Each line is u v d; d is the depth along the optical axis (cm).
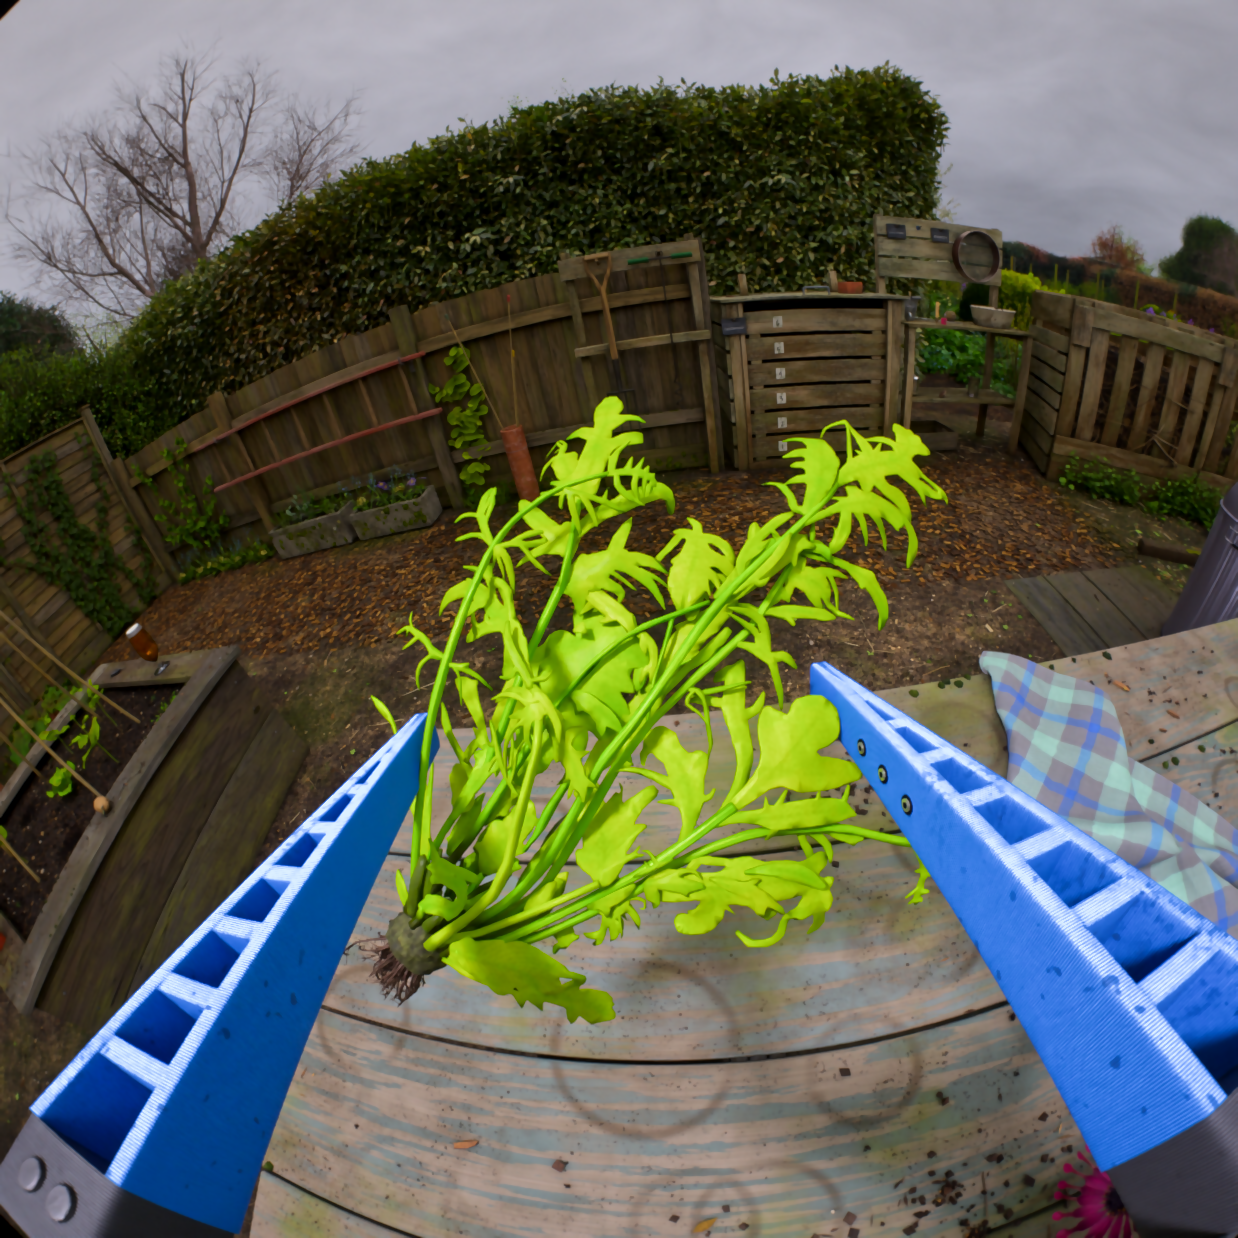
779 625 154.5
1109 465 182.0
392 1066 16.2
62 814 72.1
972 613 140.8
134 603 284.2
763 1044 16.1
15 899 47.2
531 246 291.1
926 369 405.5
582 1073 16.1
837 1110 12.8
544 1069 16.4
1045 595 139.8
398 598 211.7
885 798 7.6
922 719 28.7
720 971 19.4
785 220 267.7
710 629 11.0
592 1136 13.6
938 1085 12.3
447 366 239.2
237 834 102.1
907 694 30.7
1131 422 163.7
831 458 11.3
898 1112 11.9
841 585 166.4
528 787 8.8
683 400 251.1
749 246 301.5
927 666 127.5
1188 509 157.1
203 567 314.8
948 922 18.3
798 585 10.8
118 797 69.3
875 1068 13.9
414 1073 16.0
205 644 218.0
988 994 14.8
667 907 22.7
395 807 8.6
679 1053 16.4
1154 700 23.5
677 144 250.7
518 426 250.5
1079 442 186.4
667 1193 11.1
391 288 303.5
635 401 232.2
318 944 5.2
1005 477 218.1
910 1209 8.1
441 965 9.5
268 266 278.8
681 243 185.4
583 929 22.3
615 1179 11.8
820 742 9.2
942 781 6.0
